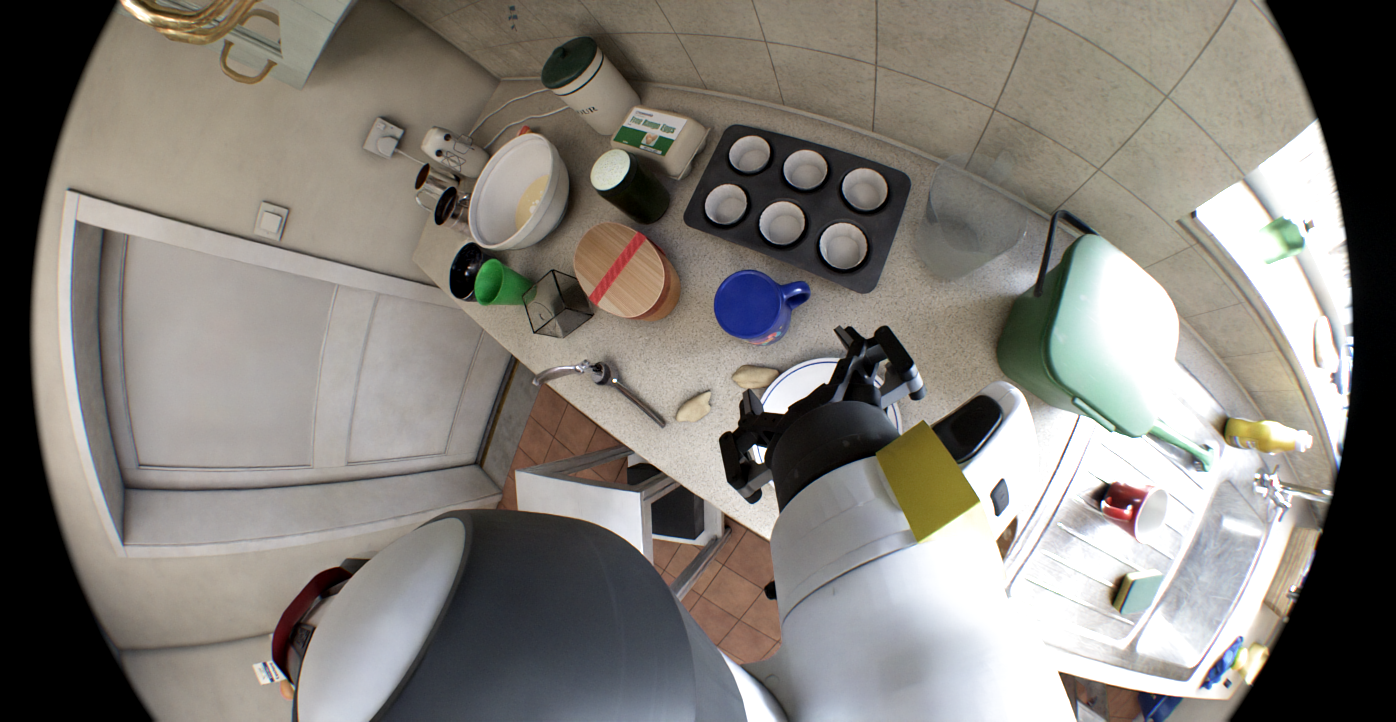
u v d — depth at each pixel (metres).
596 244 0.561
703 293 0.560
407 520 1.276
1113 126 0.172
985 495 0.104
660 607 0.052
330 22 0.099
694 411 0.531
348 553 1.003
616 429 0.589
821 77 0.423
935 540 0.089
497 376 1.877
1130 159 0.180
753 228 0.514
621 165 0.476
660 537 1.340
